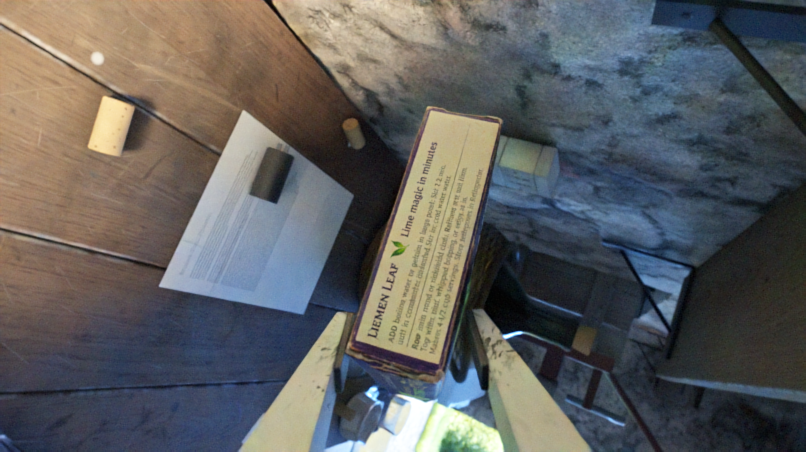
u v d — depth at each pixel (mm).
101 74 388
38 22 339
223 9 473
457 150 154
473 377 2294
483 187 148
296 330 765
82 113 384
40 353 409
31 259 381
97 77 387
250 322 655
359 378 1053
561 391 2682
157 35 421
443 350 128
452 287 135
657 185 596
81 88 378
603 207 775
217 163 524
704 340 620
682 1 296
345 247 829
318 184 700
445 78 550
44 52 349
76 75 372
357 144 730
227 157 531
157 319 512
